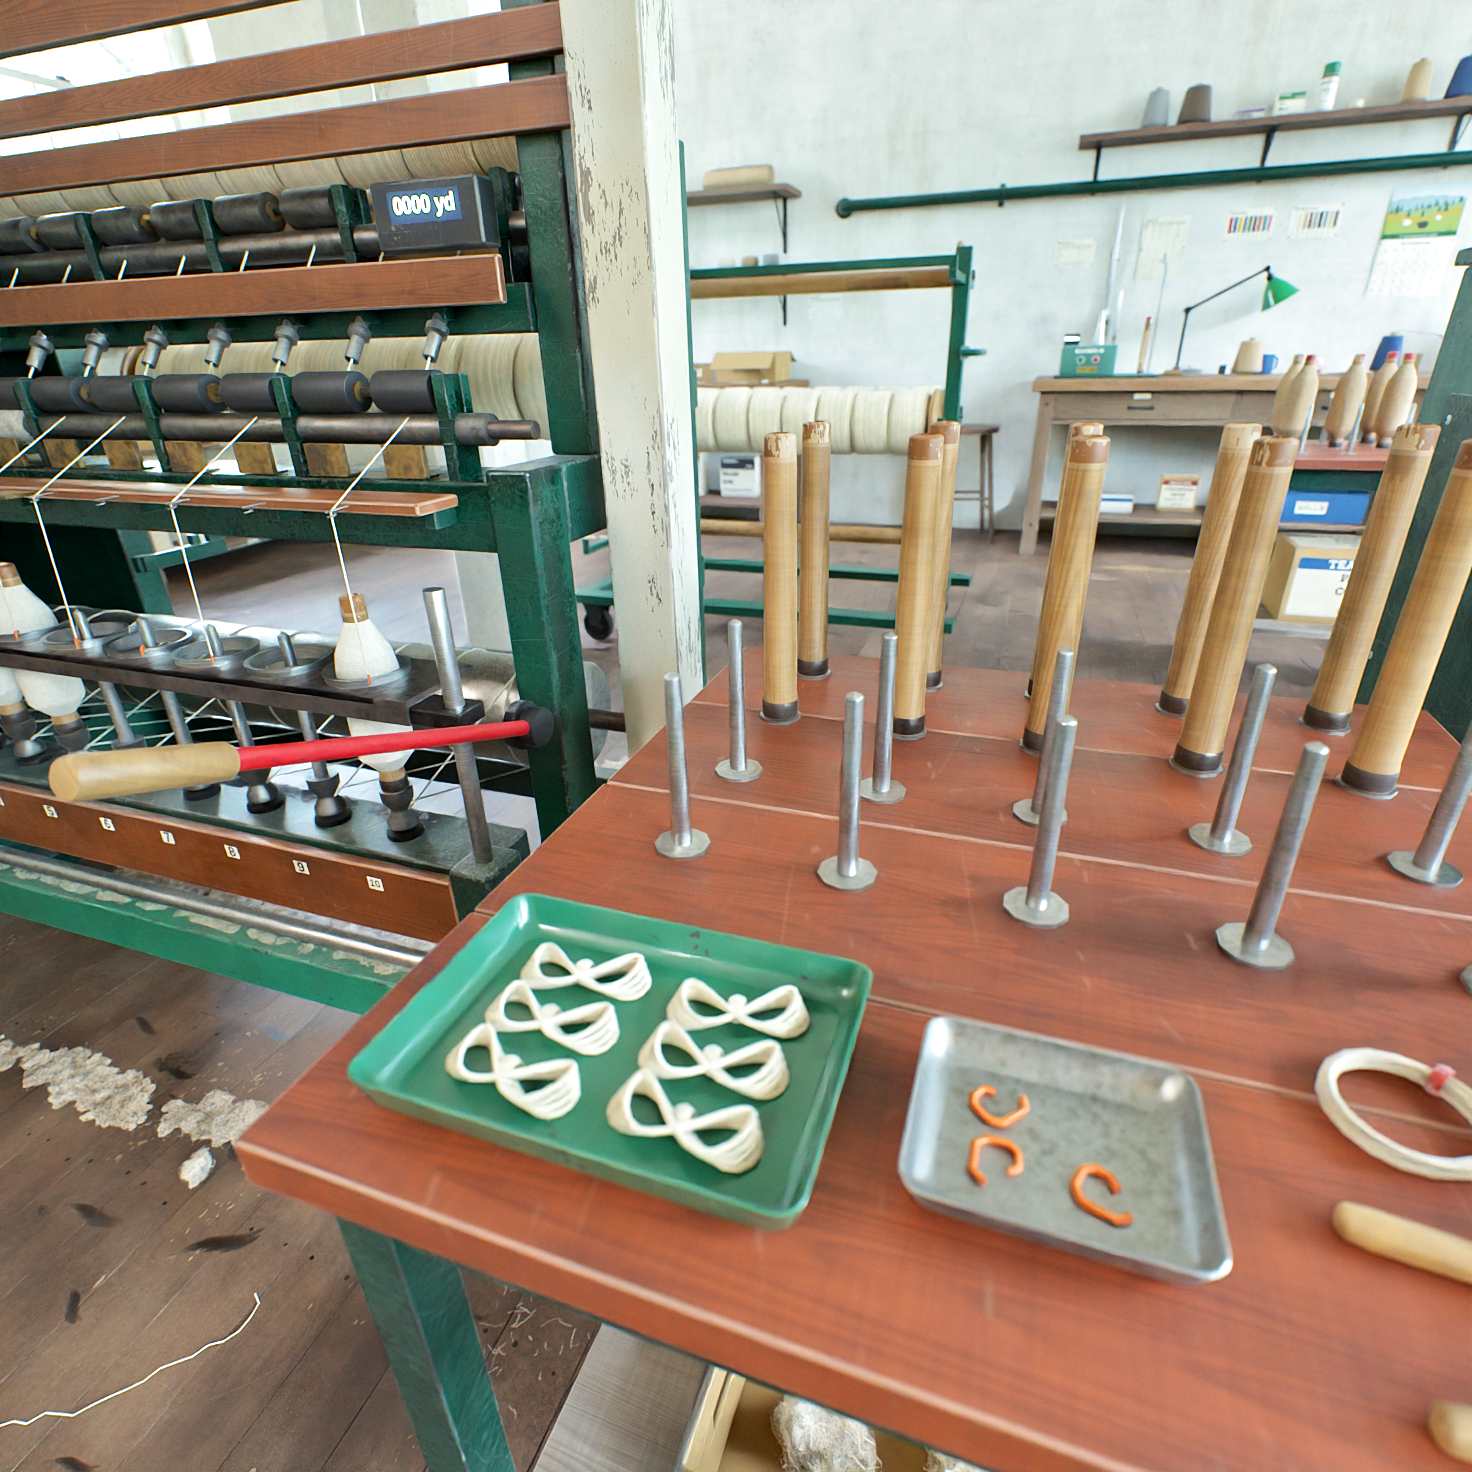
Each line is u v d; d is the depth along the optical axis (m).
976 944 0.480
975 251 4.453
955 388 2.700
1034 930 0.491
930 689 0.833
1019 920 0.497
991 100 4.160
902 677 0.713
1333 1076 0.380
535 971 0.446
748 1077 0.391
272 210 1.131
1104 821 0.601
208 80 1.000
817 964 0.439
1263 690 0.518
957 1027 0.401
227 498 0.972
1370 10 3.595
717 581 4.012
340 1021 1.393
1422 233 3.834
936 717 0.776
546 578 1.000
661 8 0.844
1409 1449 0.258
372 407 1.591
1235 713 0.770
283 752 0.630
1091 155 4.120
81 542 1.980
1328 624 2.509
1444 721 0.961
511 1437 0.851
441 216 0.939
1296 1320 0.293
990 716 0.775
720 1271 0.313
